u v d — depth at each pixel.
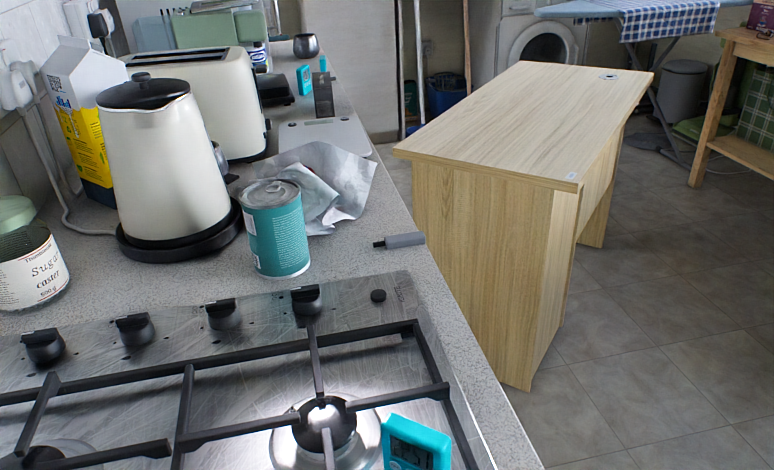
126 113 0.668
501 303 1.566
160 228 0.733
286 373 0.553
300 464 0.458
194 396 0.533
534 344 1.571
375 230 0.797
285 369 0.557
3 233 0.619
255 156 1.027
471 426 0.485
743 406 1.588
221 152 0.941
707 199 2.641
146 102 0.686
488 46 3.366
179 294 0.688
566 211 1.546
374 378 0.540
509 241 1.451
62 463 0.433
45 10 1.066
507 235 1.445
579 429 1.550
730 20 3.208
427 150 1.446
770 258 2.202
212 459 0.470
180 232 0.742
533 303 1.504
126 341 0.589
